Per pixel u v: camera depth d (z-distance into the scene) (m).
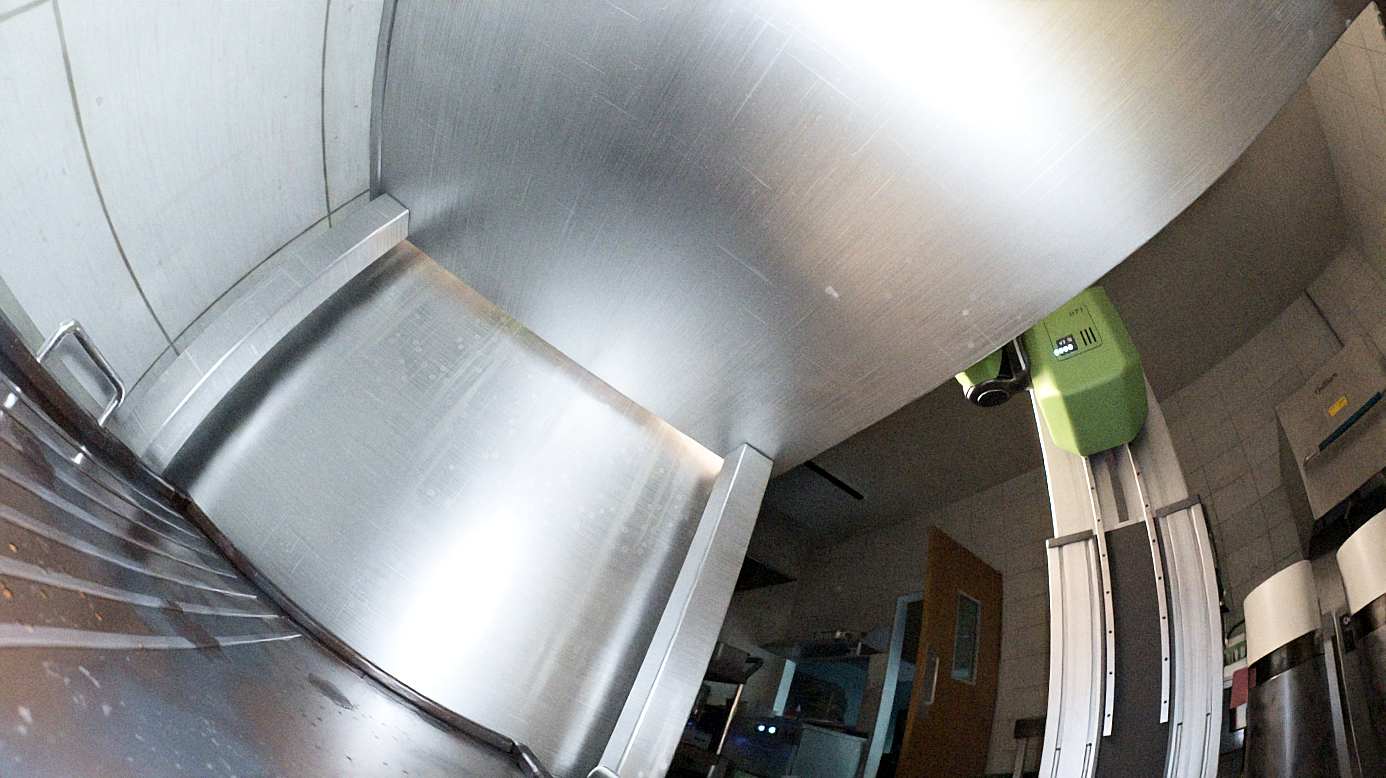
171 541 0.108
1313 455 0.562
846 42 0.191
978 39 0.165
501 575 0.325
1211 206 1.271
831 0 0.179
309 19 0.191
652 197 0.293
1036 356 0.619
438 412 0.368
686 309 0.350
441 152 0.322
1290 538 0.758
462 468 0.355
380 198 0.369
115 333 0.146
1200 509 0.369
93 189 0.087
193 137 0.157
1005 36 0.158
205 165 0.181
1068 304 0.611
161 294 0.187
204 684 0.050
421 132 0.314
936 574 2.211
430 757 0.130
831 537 4.370
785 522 3.686
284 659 0.119
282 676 0.102
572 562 0.360
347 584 0.258
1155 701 0.258
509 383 0.418
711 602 0.333
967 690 1.883
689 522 0.435
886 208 0.244
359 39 0.249
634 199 0.299
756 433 0.423
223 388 0.239
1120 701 0.300
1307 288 1.017
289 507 0.260
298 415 0.297
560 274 0.371
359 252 0.342
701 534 0.386
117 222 0.119
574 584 0.350
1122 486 0.508
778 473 0.455
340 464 0.300
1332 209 0.662
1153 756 0.202
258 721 0.059
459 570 0.310
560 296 0.389
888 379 0.326
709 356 0.376
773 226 0.278
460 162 0.324
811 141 0.234
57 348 0.085
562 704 0.290
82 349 0.112
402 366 0.370
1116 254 0.199
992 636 2.205
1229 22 0.078
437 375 0.384
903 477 3.374
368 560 0.277
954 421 2.816
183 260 0.199
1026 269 0.232
